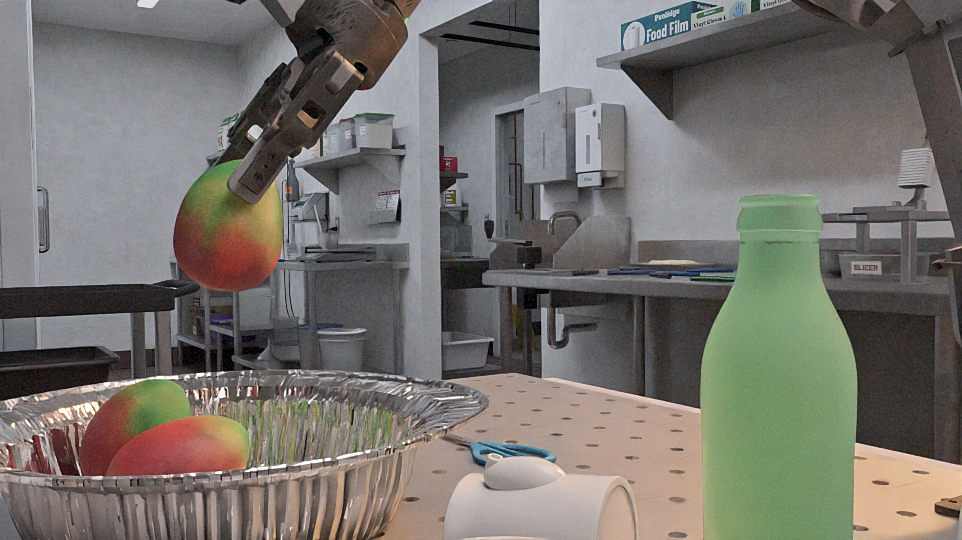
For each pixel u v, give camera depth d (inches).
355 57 22.04
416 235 181.75
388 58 23.08
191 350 282.05
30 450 21.92
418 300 181.74
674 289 79.21
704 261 111.25
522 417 34.62
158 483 15.39
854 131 93.57
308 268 172.38
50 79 258.28
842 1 23.20
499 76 285.16
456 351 194.25
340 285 217.98
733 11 97.49
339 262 177.14
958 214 21.79
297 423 26.67
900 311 60.55
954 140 21.12
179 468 19.98
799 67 99.34
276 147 20.78
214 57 283.92
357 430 25.81
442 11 169.77
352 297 211.65
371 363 203.03
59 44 259.36
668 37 101.97
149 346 275.15
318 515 18.15
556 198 136.37
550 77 140.06
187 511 16.99
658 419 34.02
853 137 93.68
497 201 288.65
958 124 20.97
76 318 263.59
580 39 133.22
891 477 25.54
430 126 180.76
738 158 107.25
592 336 132.56
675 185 116.62
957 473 25.95
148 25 260.99
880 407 91.81
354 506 19.00
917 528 21.04
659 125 118.94
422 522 21.71
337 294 219.83
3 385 90.87
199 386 26.88
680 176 115.78
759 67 104.17
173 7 241.48
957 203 21.67
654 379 121.09
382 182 195.30
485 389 41.33
